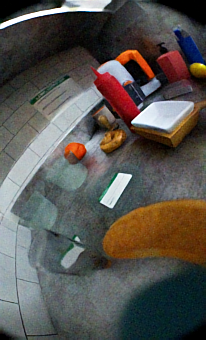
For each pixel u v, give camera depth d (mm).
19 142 409
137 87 314
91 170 333
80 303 103
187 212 70
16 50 189
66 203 313
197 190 110
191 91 225
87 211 232
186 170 136
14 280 168
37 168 466
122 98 230
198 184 113
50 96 438
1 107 336
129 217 107
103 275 121
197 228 59
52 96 443
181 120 141
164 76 490
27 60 287
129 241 94
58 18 147
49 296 136
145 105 375
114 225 115
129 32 298
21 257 268
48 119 455
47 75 408
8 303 98
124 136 298
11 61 222
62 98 469
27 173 445
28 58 279
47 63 388
